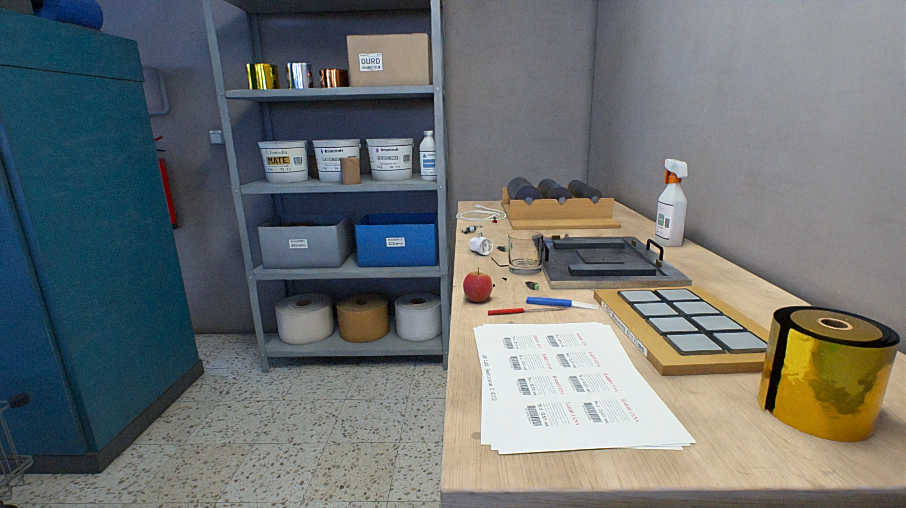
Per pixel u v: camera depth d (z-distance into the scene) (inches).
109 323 69.69
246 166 100.48
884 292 29.33
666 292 35.05
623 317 31.37
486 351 28.49
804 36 35.80
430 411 80.36
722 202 47.61
